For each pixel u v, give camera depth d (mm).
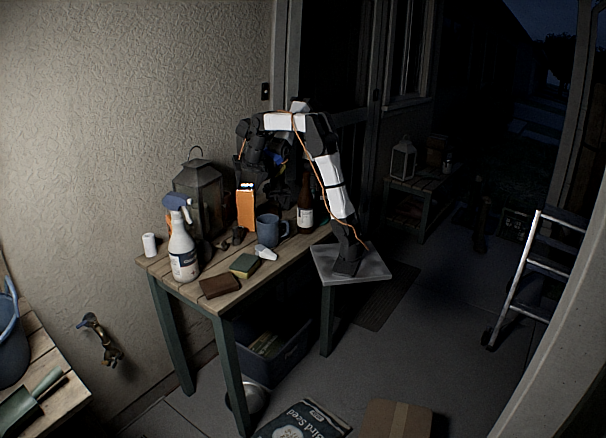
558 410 566
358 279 1167
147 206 1222
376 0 1922
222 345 1142
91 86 859
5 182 712
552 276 2101
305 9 1638
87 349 1129
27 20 568
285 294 2209
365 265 1228
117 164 1054
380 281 2468
